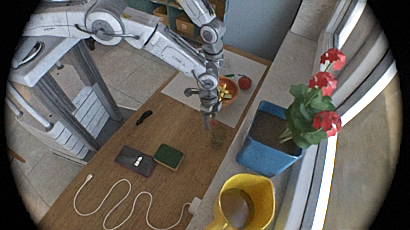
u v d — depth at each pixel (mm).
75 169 1356
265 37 1020
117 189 571
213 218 342
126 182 587
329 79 205
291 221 300
